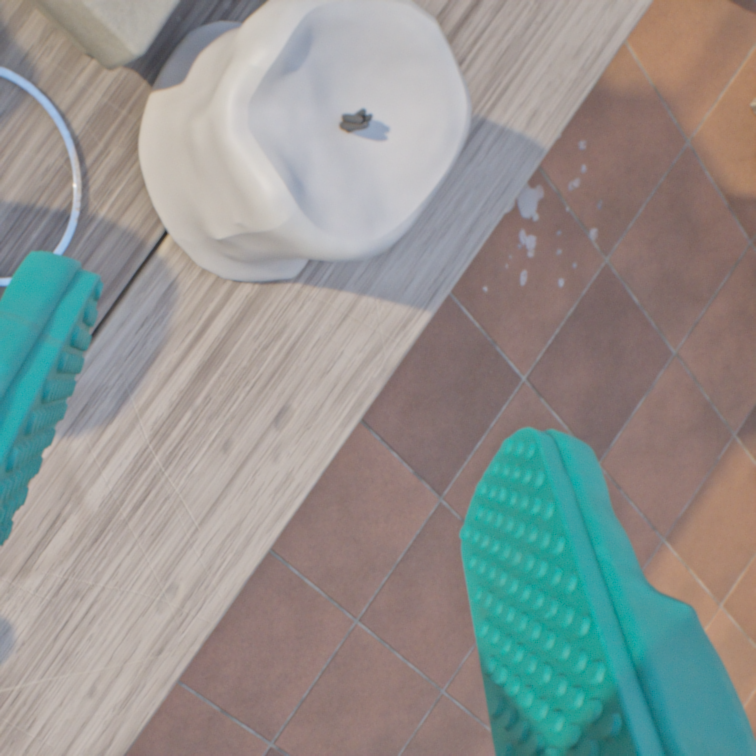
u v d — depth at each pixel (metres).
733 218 1.445
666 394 1.477
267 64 0.256
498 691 0.135
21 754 0.356
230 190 0.277
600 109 1.298
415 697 1.420
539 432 0.153
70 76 0.305
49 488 0.336
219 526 0.367
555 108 0.382
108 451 0.341
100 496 0.344
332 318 0.364
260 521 0.373
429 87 0.276
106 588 0.354
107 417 0.338
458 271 0.382
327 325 0.364
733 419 1.551
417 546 1.353
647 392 1.462
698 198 1.407
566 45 0.377
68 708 0.359
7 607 0.340
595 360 1.403
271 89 0.262
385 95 0.276
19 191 0.308
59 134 0.308
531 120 0.379
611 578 0.123
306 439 0.373
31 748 0.357
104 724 0.367
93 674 0.360
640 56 1.304
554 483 0.140
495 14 0.361
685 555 1.584
